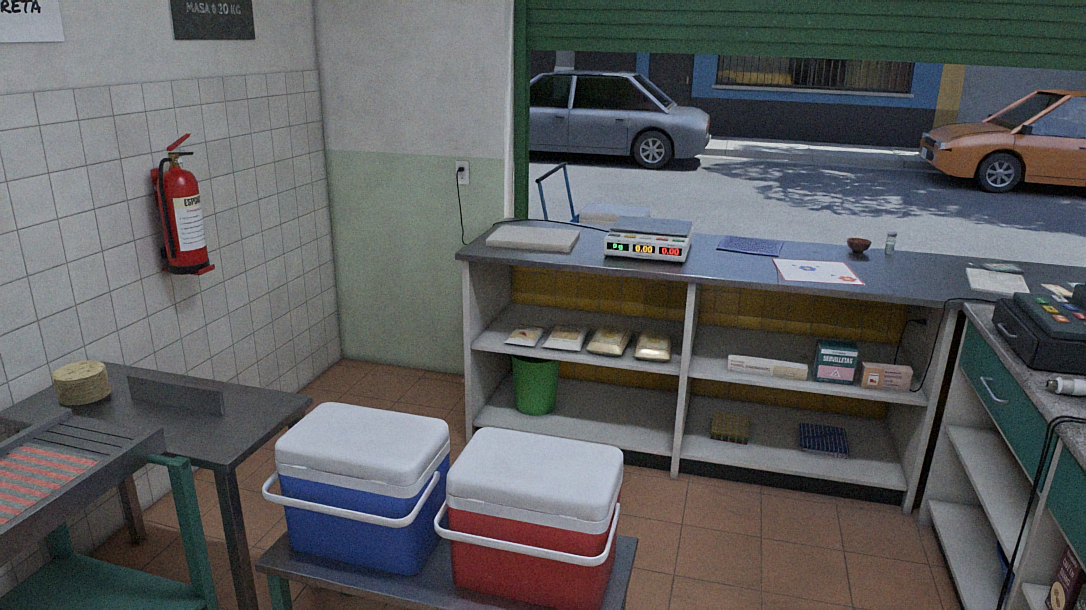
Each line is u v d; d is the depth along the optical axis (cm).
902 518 283.4
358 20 350.6
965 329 251.7
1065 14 288.3
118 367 238.7
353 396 375.3
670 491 300.1
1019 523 207.8
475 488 174.5
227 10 294.9
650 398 352.7
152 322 274.6
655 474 311.9
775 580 250.0
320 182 378.0
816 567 256.3
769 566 256.8
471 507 176.5
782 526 278.6
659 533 274.1
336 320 409.3
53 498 155.6
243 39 307.8
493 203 363.5
